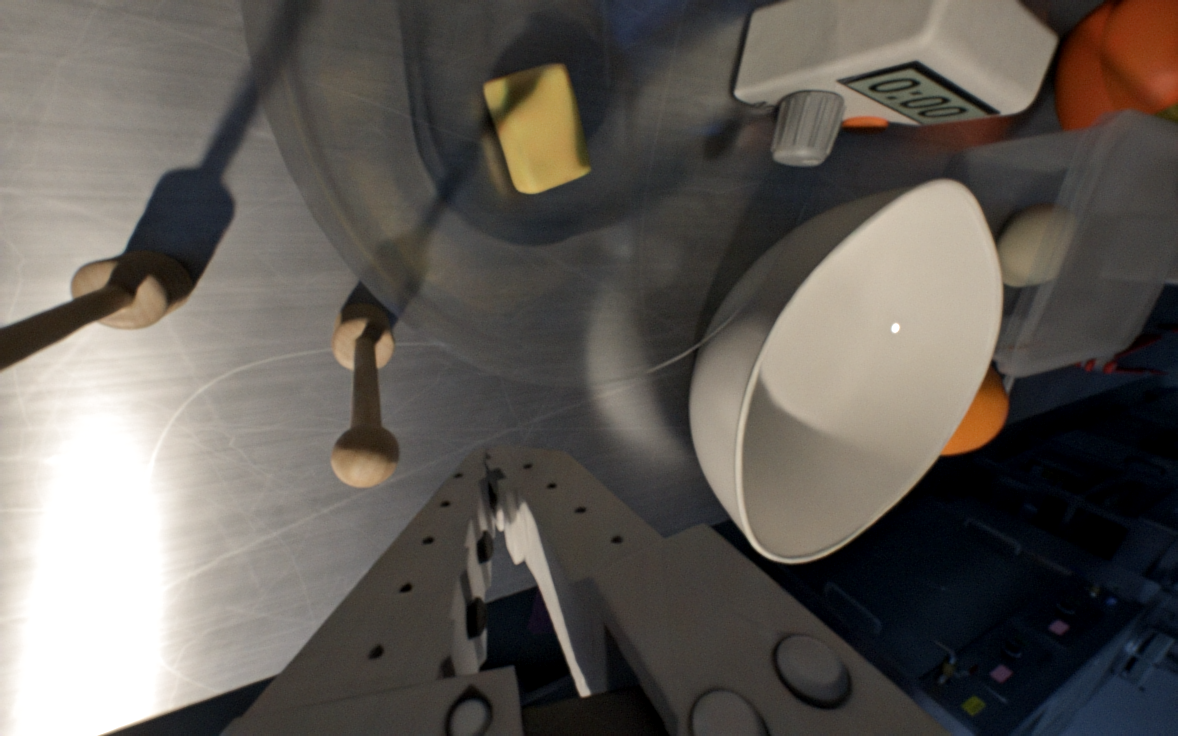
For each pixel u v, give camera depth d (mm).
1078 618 1655
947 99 172
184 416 161
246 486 178
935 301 272
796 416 309
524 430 226
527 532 86
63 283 136
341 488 195
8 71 118
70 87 124
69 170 129
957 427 287
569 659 73
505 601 1478
